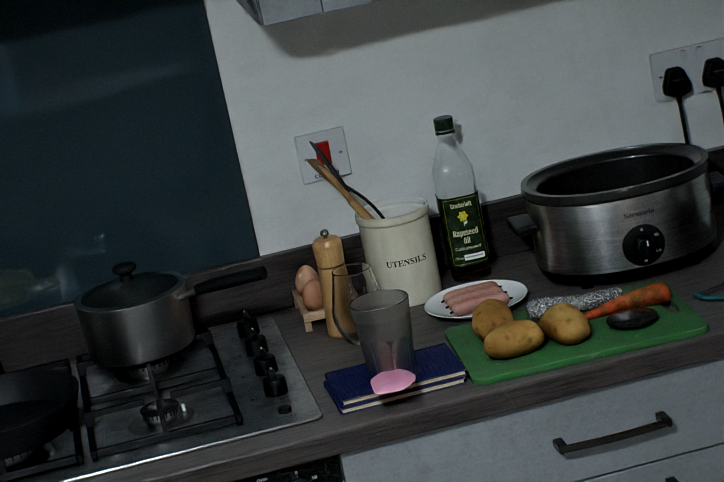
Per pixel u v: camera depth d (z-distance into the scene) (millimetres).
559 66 3182
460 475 2691
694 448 2755
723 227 3156
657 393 2719
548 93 3192
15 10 2969
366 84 3123
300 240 3174
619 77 3209
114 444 2651
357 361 2866
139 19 3012
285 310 3175
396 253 3032
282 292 3173
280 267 3160
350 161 3154
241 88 3083
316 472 2643
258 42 3068
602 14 3173
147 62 3033
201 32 3037
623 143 3244
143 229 3107
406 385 2595
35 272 3090
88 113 3036
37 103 3015
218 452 2618
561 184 3107
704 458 2763
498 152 3202
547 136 3212
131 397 2885
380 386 2606
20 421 2738
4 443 2596
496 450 2692
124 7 3002
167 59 3038
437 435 2667
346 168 3146
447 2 3113
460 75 3152
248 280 2840
